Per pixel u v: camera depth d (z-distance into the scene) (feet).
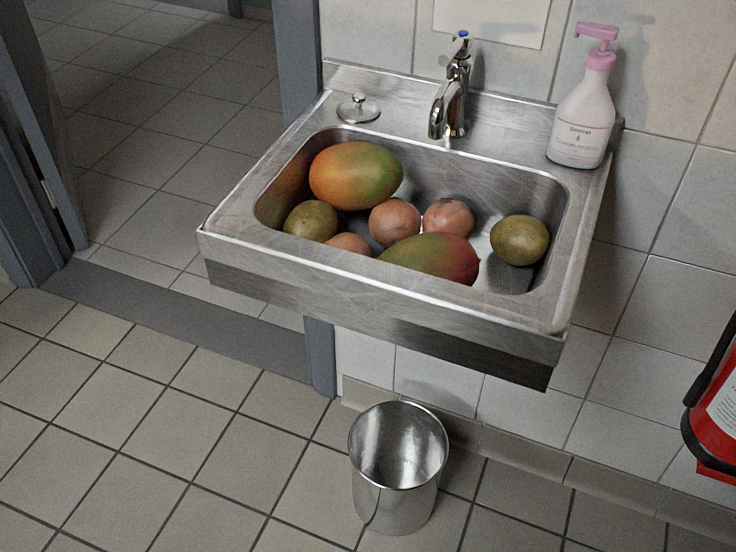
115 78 9.170
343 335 4.849
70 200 6.272
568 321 2.248
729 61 2.565
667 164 2.954
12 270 6.148
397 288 2.356
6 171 5.583
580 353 3.996
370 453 4.887
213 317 6.066
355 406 5.376
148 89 8.960
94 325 5.993
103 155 7.868
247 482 4.916
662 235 3.212
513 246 2.838
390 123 3.122
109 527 4.671
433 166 3.052
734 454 3.253
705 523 4.626
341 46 3.201
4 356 5.740
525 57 2.876
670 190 3.034
